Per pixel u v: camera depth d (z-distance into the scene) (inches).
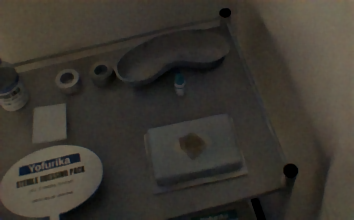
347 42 26.22
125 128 37.65
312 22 30.69
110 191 34.41
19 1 42.20
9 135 37.66
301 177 41.61
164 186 34.16
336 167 32.42
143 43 40.49
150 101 39.12
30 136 37.53
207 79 40.24
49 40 46.94
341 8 25.94
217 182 34.51
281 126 44.37
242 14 49.19
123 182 34.81
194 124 35.59
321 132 33.87
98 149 36.59
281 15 36.66
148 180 34.83
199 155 34.00
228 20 42.24
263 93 48.31
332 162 32.99
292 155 42.90
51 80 40.91
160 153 34.23
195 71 40.81
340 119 29.81
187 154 34.05
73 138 37.27
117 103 39.14
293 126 40.49
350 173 30.13
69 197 32.78
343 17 25.97
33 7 43.18
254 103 38.55
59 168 34.20
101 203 33.86
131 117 38.25
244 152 35.90
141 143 36.76
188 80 40.26
